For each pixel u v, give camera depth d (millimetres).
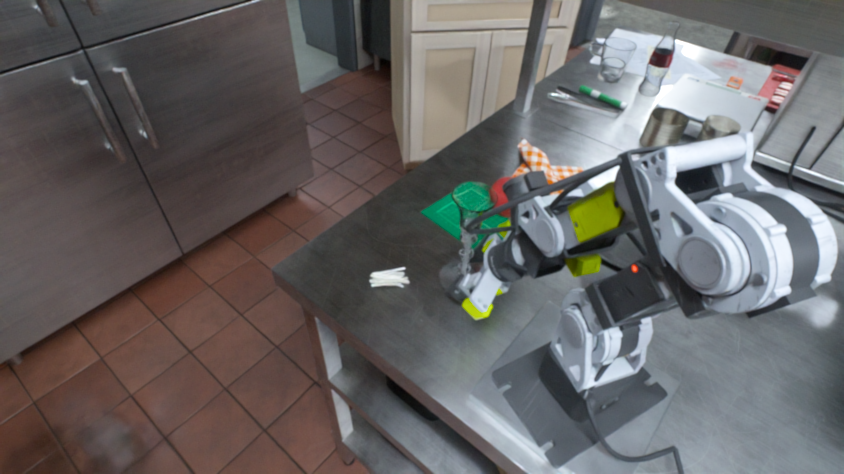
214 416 1412
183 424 1392
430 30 1751
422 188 882
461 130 2093
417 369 613
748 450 551
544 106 1118
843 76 788
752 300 294
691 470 533
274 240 1949
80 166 1285
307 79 2971
